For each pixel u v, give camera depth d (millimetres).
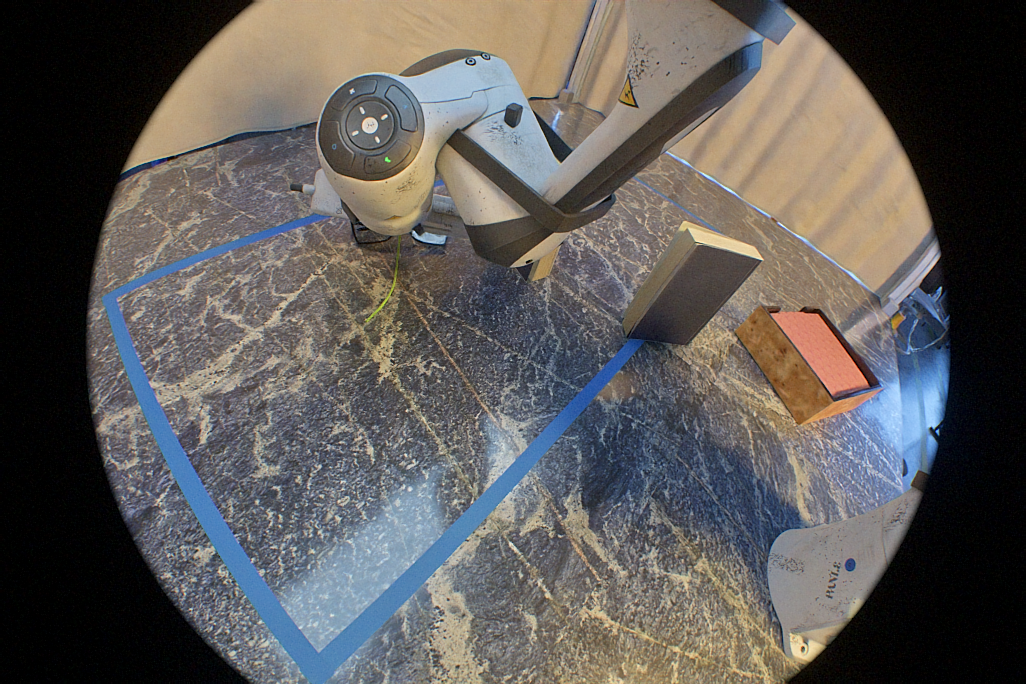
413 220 355
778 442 508
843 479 496
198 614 230
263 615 249
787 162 1020
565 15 1065
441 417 400
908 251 901
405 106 225
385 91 221
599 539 360
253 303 425
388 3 678
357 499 326
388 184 241
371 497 330
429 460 367
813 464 499
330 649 249
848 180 942
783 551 378
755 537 402
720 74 164
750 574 372
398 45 772
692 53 160
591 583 331
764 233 1013
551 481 386
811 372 520
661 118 190
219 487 296
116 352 334
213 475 301
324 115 224
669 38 159
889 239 941
